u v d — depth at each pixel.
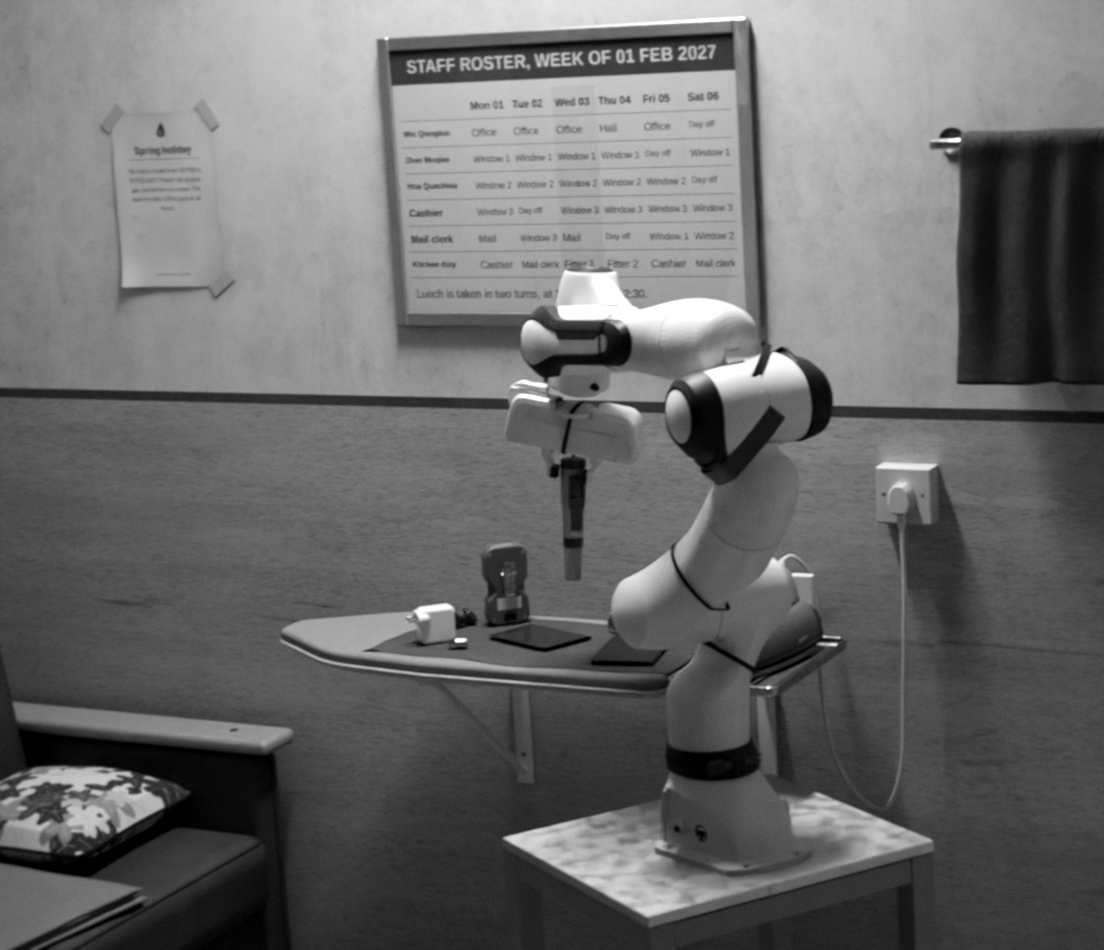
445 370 4.056
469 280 3.991
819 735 3.872
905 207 3.639
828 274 3.715
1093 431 3.574
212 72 4.152
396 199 4.017
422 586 4.160
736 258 3.768
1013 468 3.641
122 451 4.397
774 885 3.211
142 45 4.207
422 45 3.940
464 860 4.230
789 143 3.703
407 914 4.308
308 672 4.304
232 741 4.255
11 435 4.508
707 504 3.162
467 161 3.950
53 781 4.229
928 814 3.813
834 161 3.676
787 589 3.328
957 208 3.603
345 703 4.280
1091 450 3.581
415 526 4.143
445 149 3.964
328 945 4.401
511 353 3.993
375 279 4.084
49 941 3.780
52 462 4.476
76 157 4.317
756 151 3.730
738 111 3.713
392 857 4.299
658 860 3.321
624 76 3.794
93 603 4.496
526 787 4.143
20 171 4.380
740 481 3.093
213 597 4.367
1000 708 3.724
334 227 4.101
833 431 3.761
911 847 3.316
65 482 4.471
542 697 4.094
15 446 4.508
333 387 4.164
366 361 4.124
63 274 4.381
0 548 4.573
